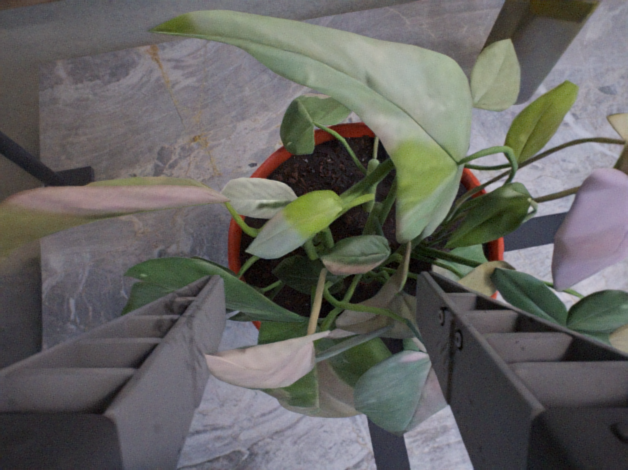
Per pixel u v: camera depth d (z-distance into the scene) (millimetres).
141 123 670
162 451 92
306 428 556
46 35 761
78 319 598
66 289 609
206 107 674
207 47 701
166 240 623
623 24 691
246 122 666
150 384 87
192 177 646
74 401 87
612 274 594
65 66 699
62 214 152
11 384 86
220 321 143
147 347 99
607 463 60
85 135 667
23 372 87
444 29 697
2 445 65
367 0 807
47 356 94
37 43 774
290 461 547
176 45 703
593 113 654
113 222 632
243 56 695
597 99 660
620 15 695
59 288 610
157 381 90
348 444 550
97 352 100
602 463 60
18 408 87
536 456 70
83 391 86
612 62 675
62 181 603
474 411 98
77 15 734
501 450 83
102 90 686
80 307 602
